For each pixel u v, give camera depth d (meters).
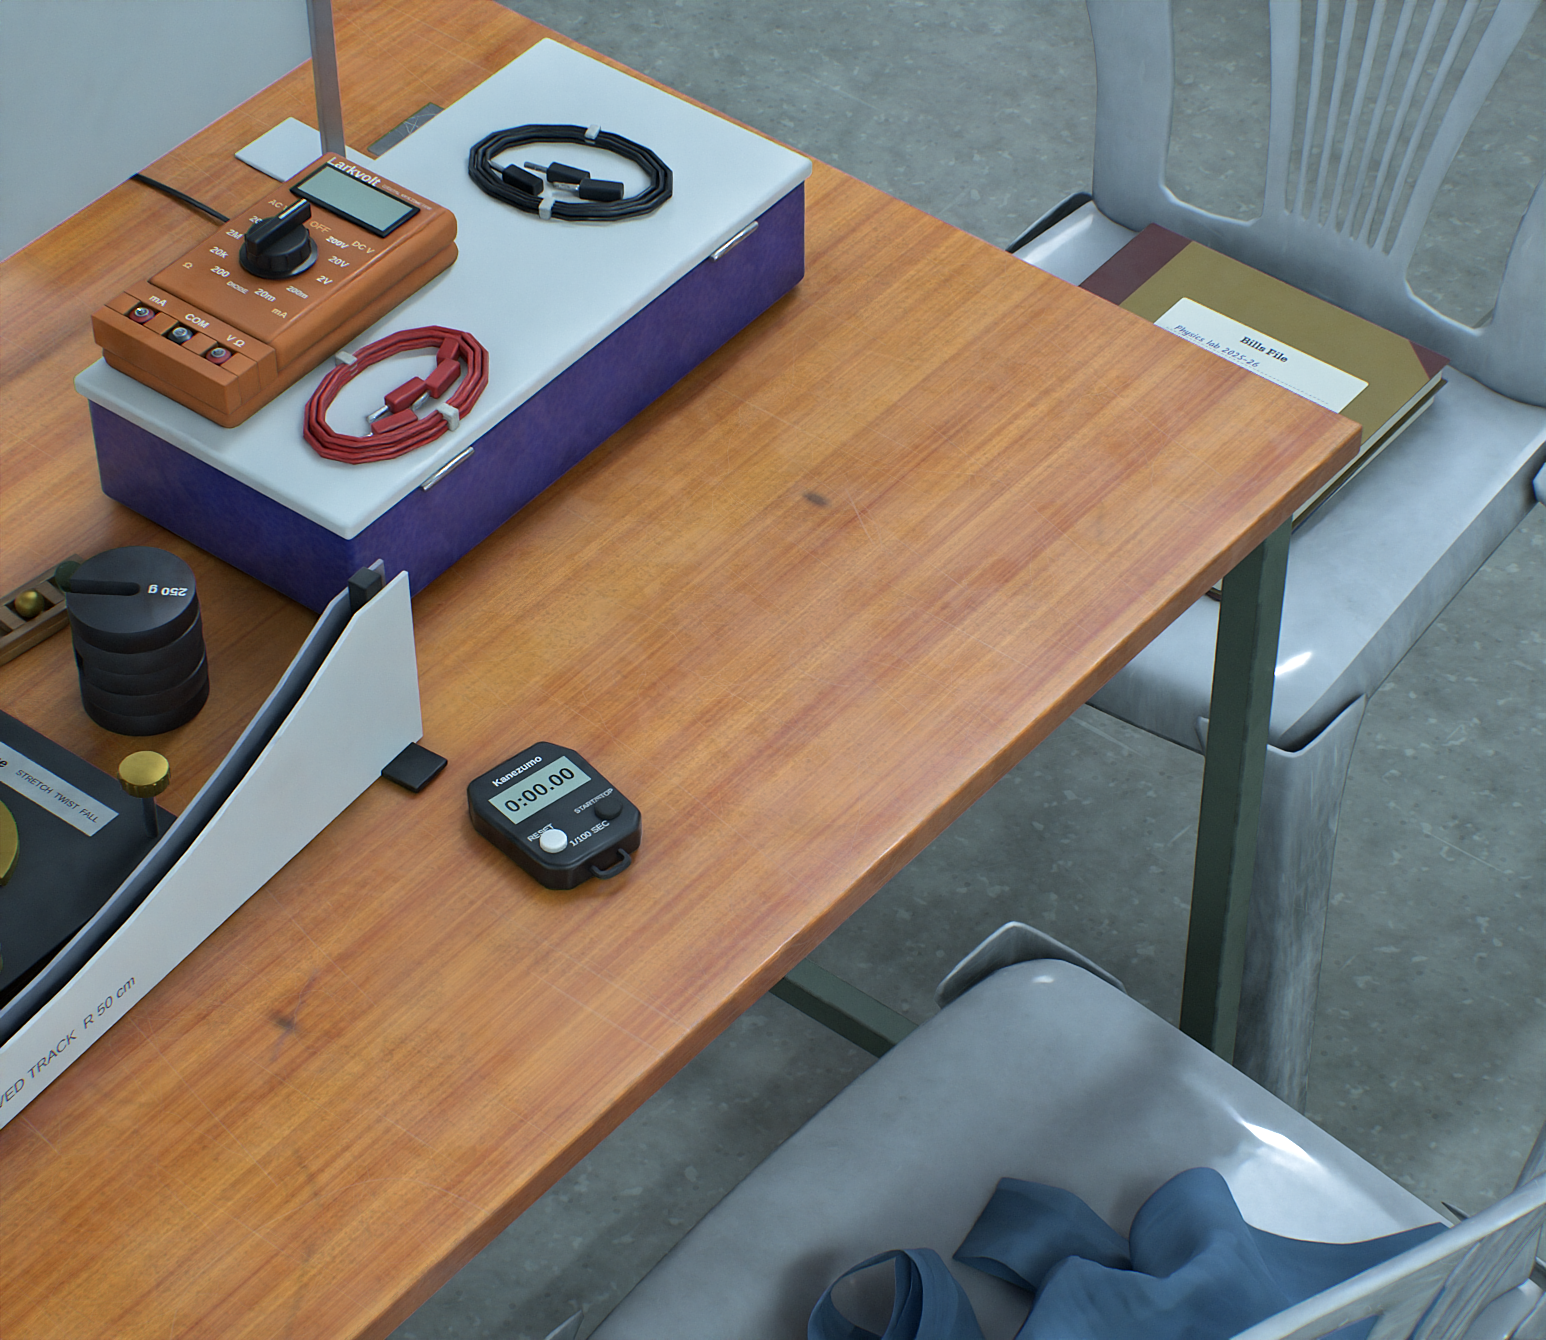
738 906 1.913
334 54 2.244
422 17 2.404
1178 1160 2.226
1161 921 2.928
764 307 2.204
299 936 1.902
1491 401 2.669
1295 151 3.550
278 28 2.205
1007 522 2.096
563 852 1.915
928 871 2.964
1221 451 2.133
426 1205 1.792
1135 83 2.725
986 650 2.031
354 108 2.343
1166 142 2.744
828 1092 2.820
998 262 2.242
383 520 2.000
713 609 2.053
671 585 2.065
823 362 2.185
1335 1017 2.864
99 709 1.989
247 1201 1.794
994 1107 2.249
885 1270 2.177
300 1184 1.800
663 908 1.913
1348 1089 2.819
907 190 3.516
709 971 1.885
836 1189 2.211
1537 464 2.639
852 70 3.636
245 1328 1.746
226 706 2.007
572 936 1.901
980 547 2.083
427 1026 1.863
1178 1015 2.867
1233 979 2.431
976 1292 2.172
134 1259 1.772
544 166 2.162
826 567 2.074
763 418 2.154
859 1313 2.158
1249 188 3.514
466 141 2.187
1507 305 2.634
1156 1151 2.230
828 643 2.035
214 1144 1.816
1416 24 3.677
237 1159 1.810
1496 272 3.433
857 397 2.165
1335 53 3.648
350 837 1.946
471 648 2.035
